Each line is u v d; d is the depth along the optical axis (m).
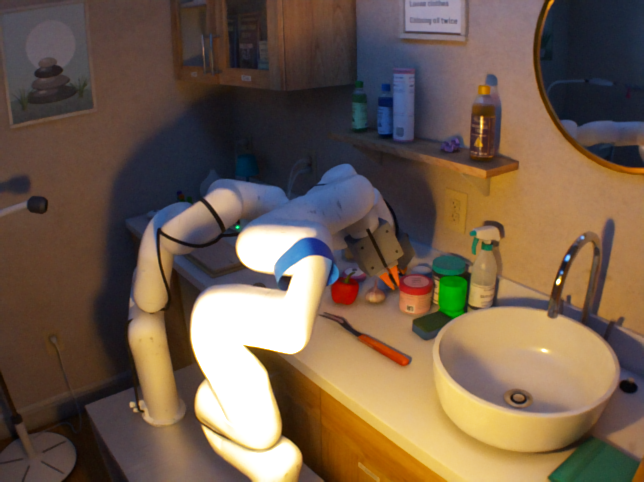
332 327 1.415
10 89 1.808
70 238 2.148
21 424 1.926
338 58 1.635
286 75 1.543
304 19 1.518
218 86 2.359
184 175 2.395
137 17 2.032
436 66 1.432
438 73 1.433
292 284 0.722
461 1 1.276
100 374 2.413
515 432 0.871
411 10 1.434
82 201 2.136
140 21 2.046
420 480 1.043
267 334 0.711
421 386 1.164
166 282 1.212
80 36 1.911
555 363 1.142
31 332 2.144
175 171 2.362
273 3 1.463
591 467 0.850
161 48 2.141
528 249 1.342
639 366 1.109
